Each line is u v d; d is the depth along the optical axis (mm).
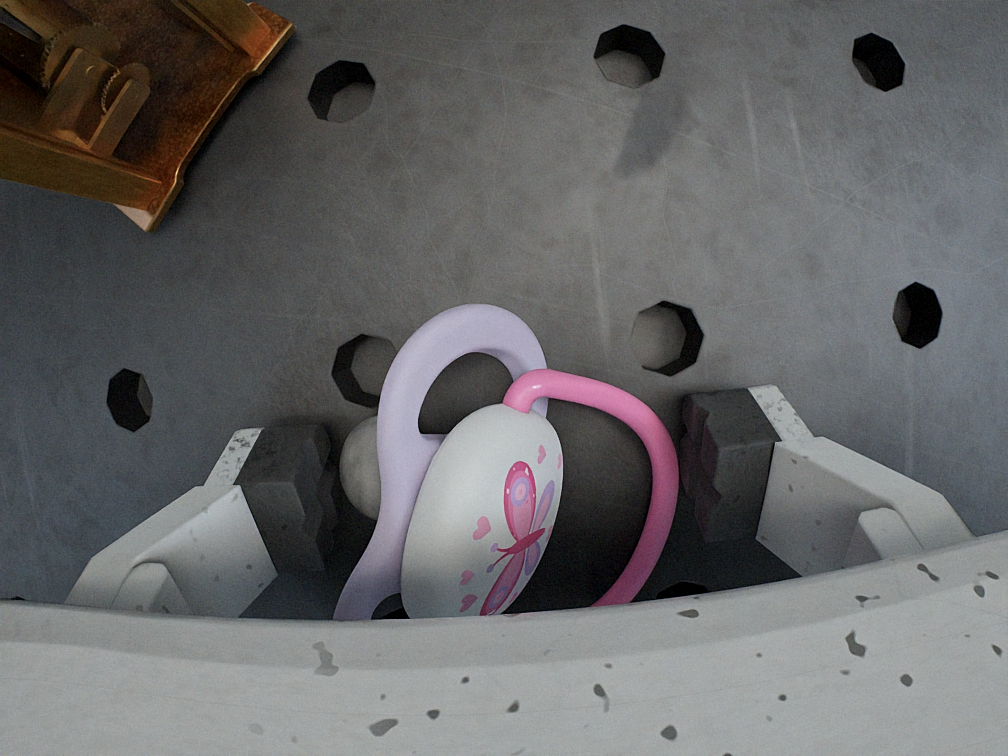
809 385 101
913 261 98
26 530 111
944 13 92
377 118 99
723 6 94
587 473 104
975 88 93
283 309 103
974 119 94
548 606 107
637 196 99
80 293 104
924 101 94
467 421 78
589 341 102
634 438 103
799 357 101
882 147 96
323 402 105
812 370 101
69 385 107
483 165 99
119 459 108
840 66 94
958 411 101
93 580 61
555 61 97
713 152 98
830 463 72
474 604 80
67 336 105
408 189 100
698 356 102
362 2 97
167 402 106
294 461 84
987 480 102
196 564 74
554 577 107
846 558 64
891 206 97
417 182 100
